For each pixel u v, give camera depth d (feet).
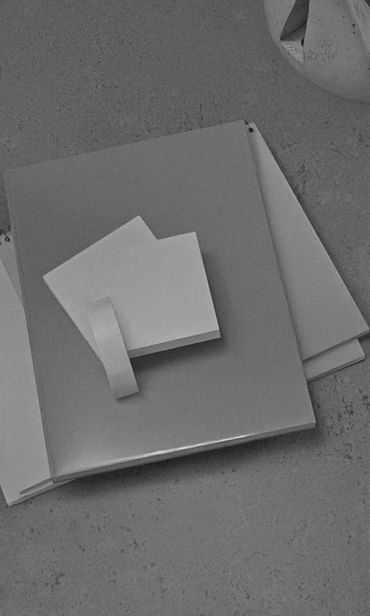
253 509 3.502
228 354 3.560
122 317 3.532
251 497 3.514
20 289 3.735
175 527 3.504
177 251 3.600
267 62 4.005
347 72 3.849
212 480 3.541
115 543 3.504
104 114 3.993
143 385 3.548
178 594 3.438
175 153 3.792
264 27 4.052
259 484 3.525
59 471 3.482
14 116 4.021
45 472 3.549
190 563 3.465
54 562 3.501
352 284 3.711
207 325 3.498
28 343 3.678
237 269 3.647
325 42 3.831
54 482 3.504
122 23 4.107
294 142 3.895
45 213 3.757
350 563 3.425
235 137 3.795
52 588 3.476
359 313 3.628
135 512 3.530
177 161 3.782
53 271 3.641
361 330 3.611
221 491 3.528
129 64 4.049
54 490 3.574
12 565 3.509
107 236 3.663
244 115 3.945
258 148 3.824
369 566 3.417
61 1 4.159
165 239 3.618
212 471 3.551
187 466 3.562
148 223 3.720
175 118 3.964
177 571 3.460
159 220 3.720
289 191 3.770
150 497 3.541
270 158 3.810
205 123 3.948
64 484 3.577
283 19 3.911
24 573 3.498
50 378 3.577
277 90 3.965
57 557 3.505
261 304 3.604
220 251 3.671
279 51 4.015
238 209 3.712
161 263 3.589
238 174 3.752
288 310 3.592
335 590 3.403
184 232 3.700
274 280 3.626
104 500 3.550
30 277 3.690
